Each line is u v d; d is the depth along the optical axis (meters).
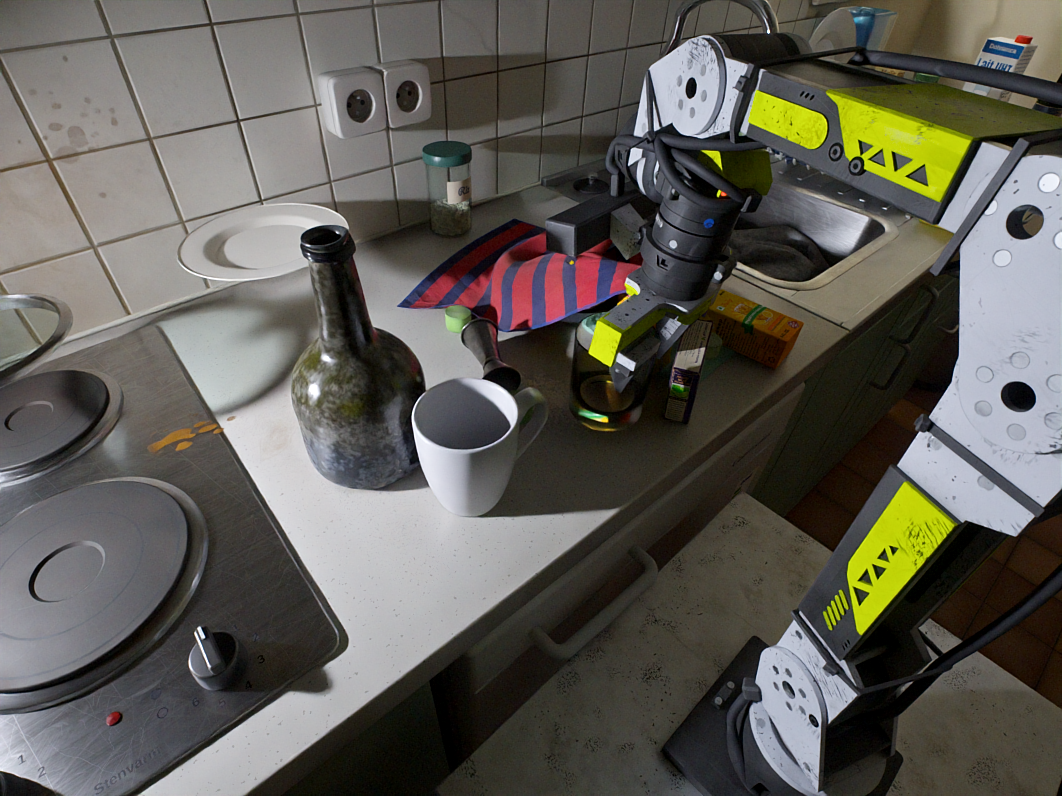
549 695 0.492
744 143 0.340
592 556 0.522
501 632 0.470
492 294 0.720
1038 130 0.206
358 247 0.837
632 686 0.498
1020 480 0.211
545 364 0.637
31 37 0.503
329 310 0.406
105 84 0.557
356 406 0.429
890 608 0.285
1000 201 0.193
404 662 0.391
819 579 0.324
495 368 0.561
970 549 0.288
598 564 0.539
